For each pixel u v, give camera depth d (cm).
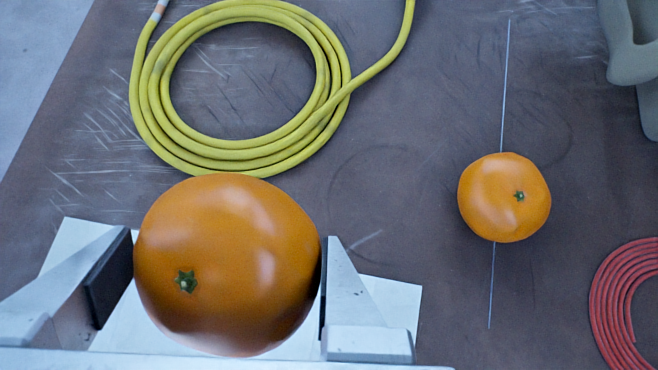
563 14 45.6
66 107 42.1
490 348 33.8
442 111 41.5
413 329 34.2
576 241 36.8
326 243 16.6
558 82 42.6
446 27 45.1
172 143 39.7
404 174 39.2
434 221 37.5
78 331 13.9
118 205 38.4
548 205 33.9
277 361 10.5
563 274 35.8
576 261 36.2
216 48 44.5
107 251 15.5
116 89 42.8
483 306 34.9
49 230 37.6
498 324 34.4
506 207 32.9
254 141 38.9
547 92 42.2
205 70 43.5
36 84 139.6
